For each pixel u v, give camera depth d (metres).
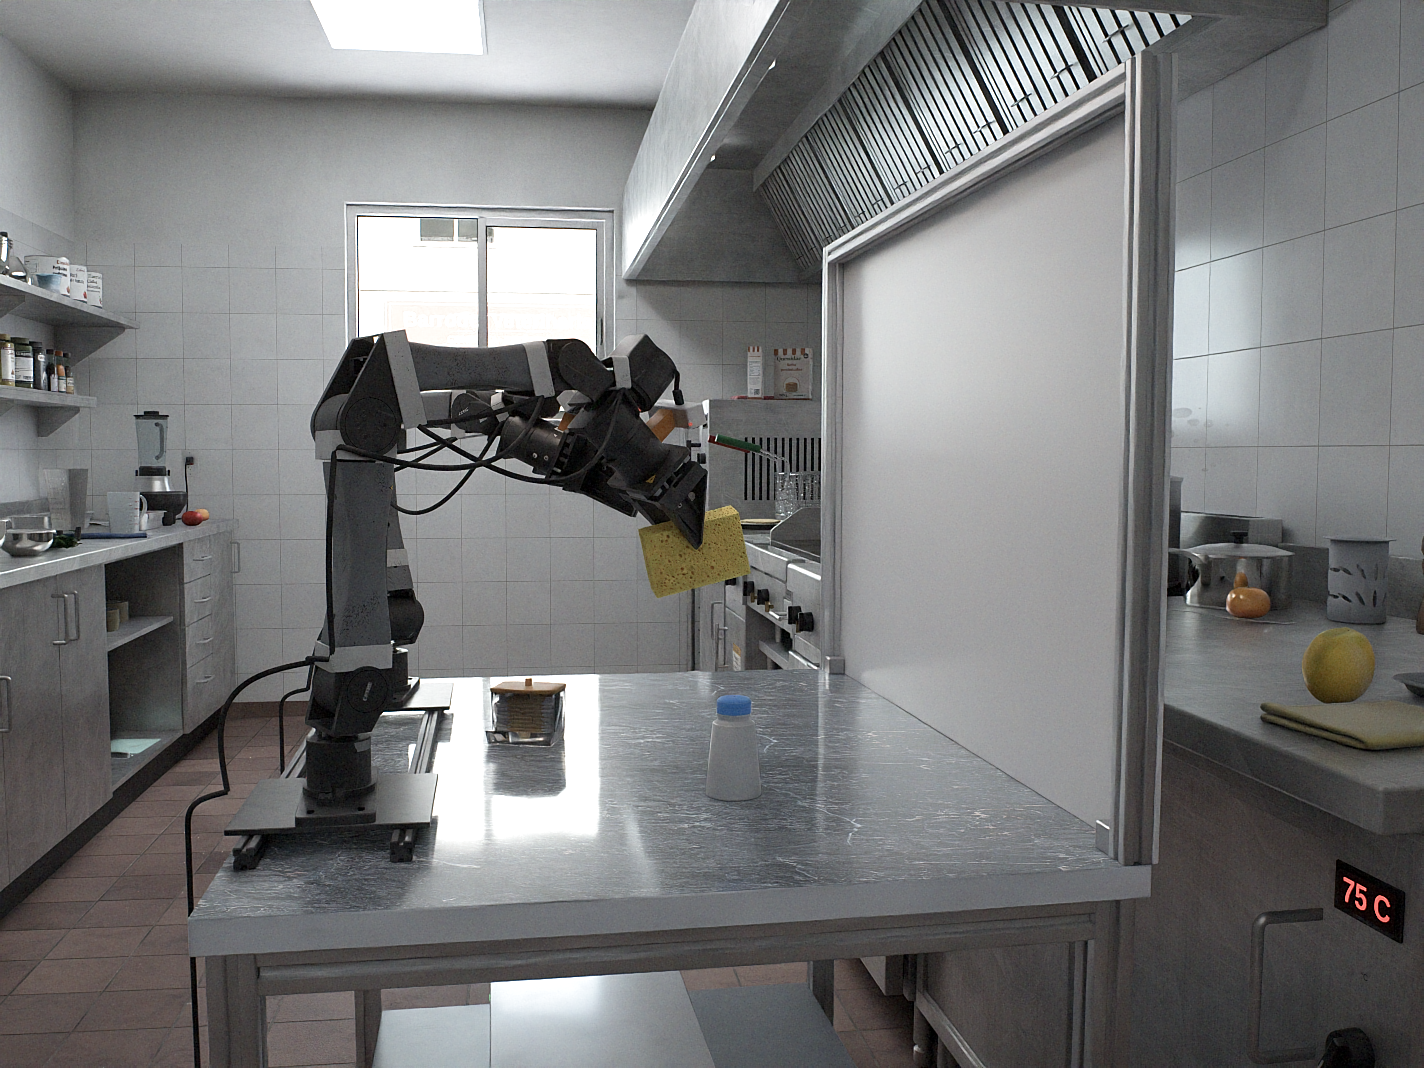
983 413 1.553
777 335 5.882
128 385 5.460
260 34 4.649
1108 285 1.232
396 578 1.795
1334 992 1.116
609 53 4.900
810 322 5.901
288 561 5.615
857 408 2.091
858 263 2.076
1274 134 2.457
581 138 5.684
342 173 5.537
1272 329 2.476
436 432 5.676
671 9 4.409
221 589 5.246
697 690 2.022
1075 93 1.230
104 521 5.208
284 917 1.022
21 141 4.794
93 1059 2.412
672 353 5.813
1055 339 1.351
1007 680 1.487
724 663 4.414
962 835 1.249
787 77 4.342
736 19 2.638
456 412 1.662
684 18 4.501
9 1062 2.391
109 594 4.611
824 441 2.186
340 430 1.217
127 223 5.414
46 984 2.755
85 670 3.591
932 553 1.740
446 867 1.146
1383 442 2.153
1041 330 1.385
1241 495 2.593
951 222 1.653
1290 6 2.267
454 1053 1.978
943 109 3.609
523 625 5.794
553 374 1.374
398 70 5.108
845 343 2.158
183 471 5.516
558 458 1.565
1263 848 1.293
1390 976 1.041
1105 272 1.238
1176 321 2.847
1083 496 1.291
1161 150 1.111
